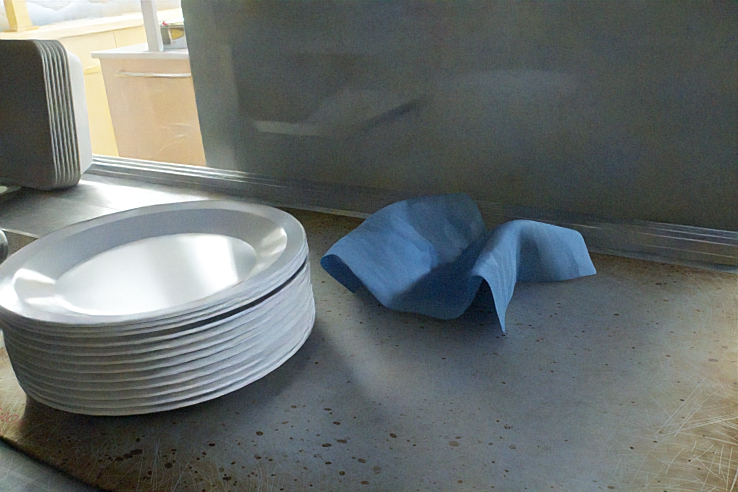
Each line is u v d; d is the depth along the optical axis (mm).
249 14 981
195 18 1034
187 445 476
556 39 778
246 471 448
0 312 488
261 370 522
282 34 964
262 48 991
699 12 696
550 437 460
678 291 640
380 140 946
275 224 616
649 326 585
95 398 476
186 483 441
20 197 1077
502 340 579
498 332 592
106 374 476
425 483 428
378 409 502
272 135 976
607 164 800
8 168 1159
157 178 1092
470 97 856
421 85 884
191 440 481
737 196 695
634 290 647
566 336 579
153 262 591
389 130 933
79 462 466
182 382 486
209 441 479
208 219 657
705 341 557
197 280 551
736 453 434
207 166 1133
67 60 1047
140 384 474
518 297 649
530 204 867
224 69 1041
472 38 827
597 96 778
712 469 422
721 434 451
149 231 650
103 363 465
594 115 739
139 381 478
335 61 937
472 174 893
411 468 441
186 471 451
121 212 666
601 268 696
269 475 443
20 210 1015
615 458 437
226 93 1056
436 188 928
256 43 993
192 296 524
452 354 564
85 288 550
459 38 836
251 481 439
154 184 1094
